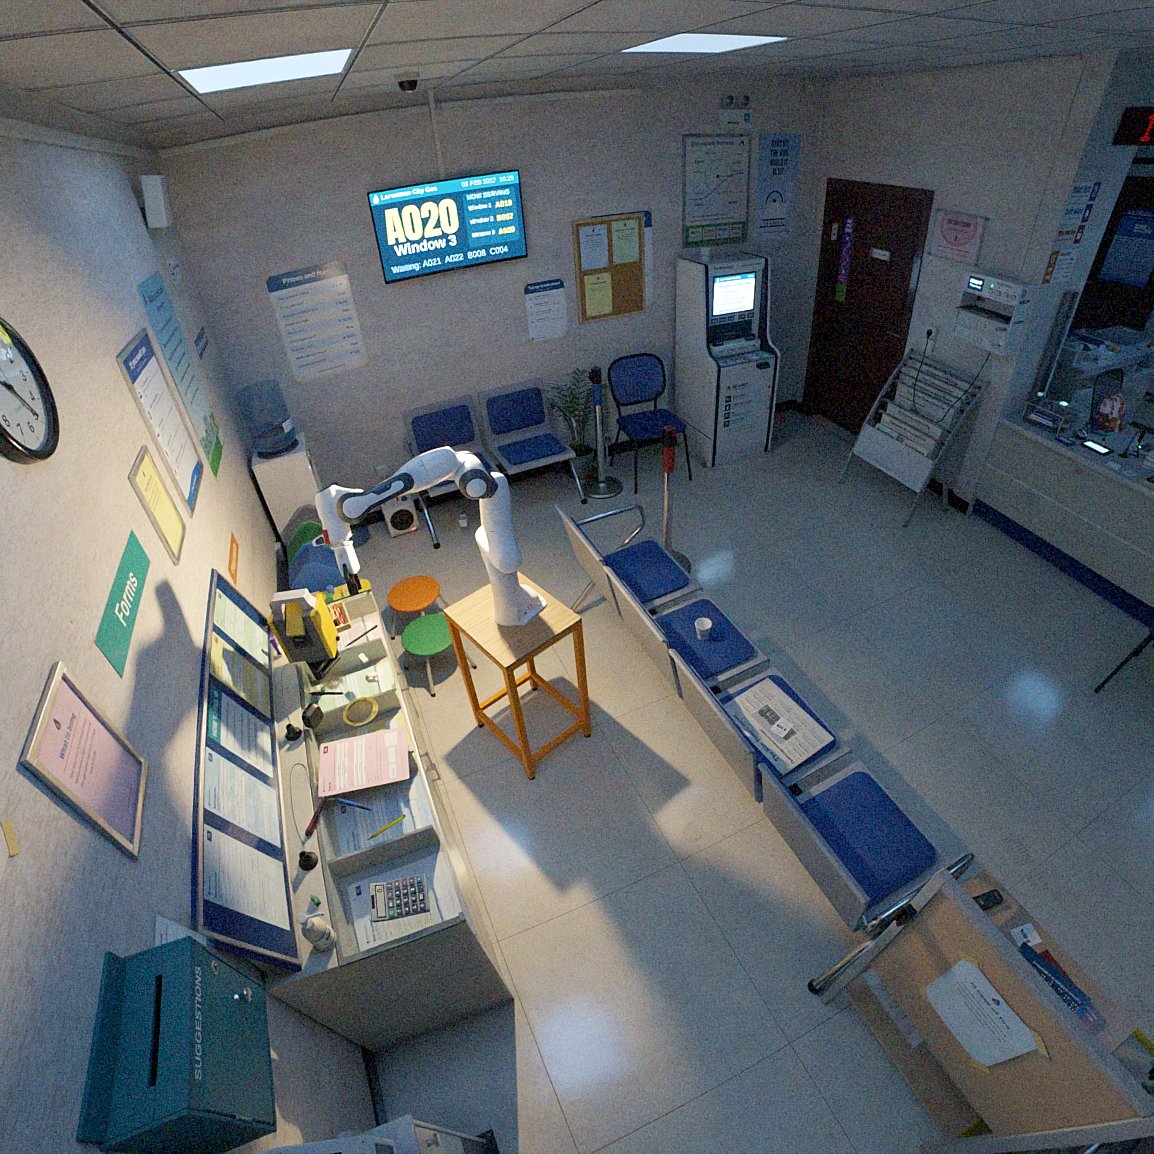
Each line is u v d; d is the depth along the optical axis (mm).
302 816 1700
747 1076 1720
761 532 4075
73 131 1682
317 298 3486
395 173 3248
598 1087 1736
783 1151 1543
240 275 3222
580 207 3793
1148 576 2940
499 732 2793
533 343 4241
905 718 2793
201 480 2345
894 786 2515
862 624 3321
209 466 2531
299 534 3348
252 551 2936
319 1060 1435
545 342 4274
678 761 2748
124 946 879
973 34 1967
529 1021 1921
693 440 4865
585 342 4395
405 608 3315
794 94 3819
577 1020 1914
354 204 3260
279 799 1726
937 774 2530
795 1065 1727
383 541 4342
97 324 1573
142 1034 771
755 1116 1625
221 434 2905
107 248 1780
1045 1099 1011
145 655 1379
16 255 1175
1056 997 948
